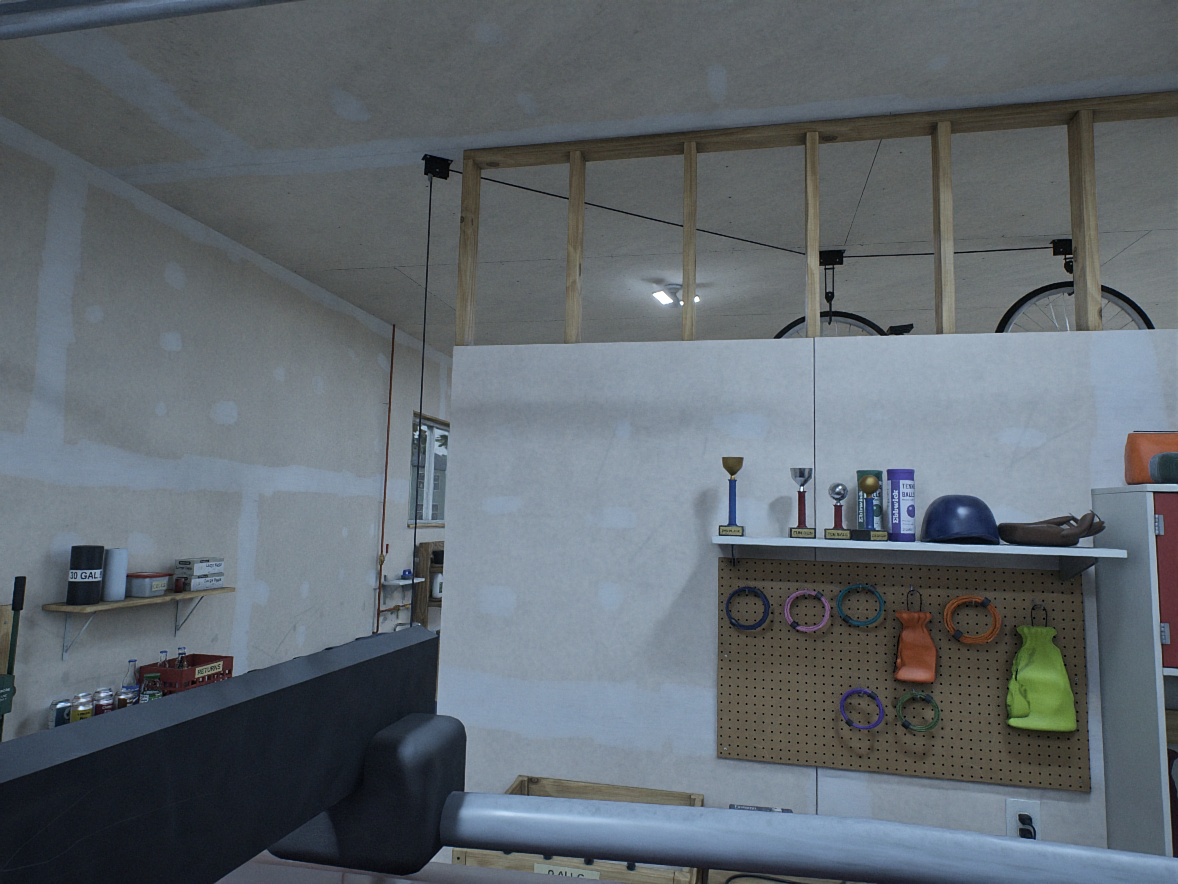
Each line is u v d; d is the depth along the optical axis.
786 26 2.051
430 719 0.410
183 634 3.497
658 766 2.398
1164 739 1.844
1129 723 1.991
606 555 2.507
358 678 0.365
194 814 0.257
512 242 3.748
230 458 3.808
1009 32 2.053
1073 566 2.107
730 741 2.339
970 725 2.203
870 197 3.118
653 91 2.382
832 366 2.418
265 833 0.295
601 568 2.506
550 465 2.582
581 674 2.482
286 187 3.174
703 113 2.504
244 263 3.909
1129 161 2.756
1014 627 2.206
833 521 2.366
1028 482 2.260
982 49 2.129
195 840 0.258
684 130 2.617
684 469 2.483
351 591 4.969
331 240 3.789
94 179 3.016
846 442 2.383
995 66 2.206
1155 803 1.864
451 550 2.625
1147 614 1.902
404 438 5.724
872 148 2.708
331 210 3.406
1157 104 2.314
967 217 3.295
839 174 2.918
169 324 3.406
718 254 3.840
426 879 0.438
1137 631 1.951
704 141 2.613
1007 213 3.242
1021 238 3.520
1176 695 2.111
